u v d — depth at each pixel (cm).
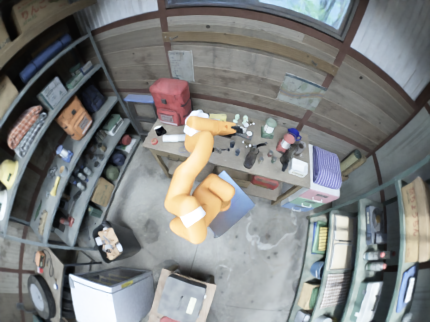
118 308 65.2
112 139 164.7
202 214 50.4
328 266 102.5
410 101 45.8
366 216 81.7
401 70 39.1
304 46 67.6
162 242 161.4
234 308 127.5
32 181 79.8
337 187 115.6
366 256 65.4
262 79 102.1
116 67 114.2
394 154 81.2
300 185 111.4
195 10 63.7
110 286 70.7
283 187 191.5
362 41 45.9
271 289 137.1
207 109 144.2
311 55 69.4
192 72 111.3
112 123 159.9
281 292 134.3
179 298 90.8
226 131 69.5
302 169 117.0
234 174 181.8
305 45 66.7
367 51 49.3
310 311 102.7
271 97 114.3
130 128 216.5
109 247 108.7
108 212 172.6
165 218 174.4
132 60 106.2
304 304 105.8
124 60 106.3
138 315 84.1
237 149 117.1
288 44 70.9
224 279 144.5
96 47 83.7
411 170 40.9
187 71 111.2
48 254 78.5
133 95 145.6
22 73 30.5
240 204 103.3
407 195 43.0
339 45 54.8
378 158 105.4
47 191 90.2
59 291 63.2
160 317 88.3
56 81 65.7
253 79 104.5
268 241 164.0
